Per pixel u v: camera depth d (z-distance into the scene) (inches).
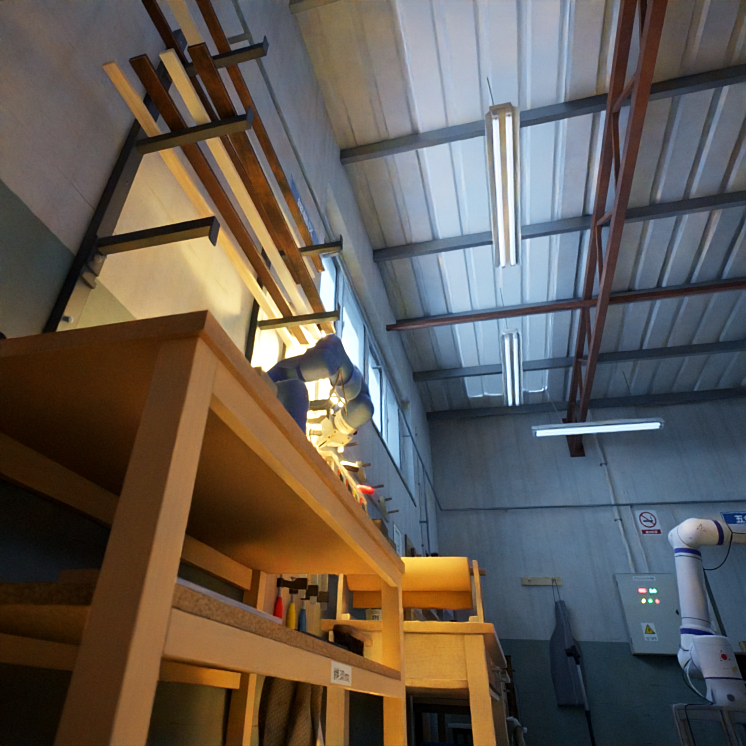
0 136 34.99
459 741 202.57
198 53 41.72
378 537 46.19
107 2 48.81
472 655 71.65
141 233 39.95
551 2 113.83
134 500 18.00
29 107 37.81
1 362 24.11
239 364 23.85
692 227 162.74
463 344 220.59
